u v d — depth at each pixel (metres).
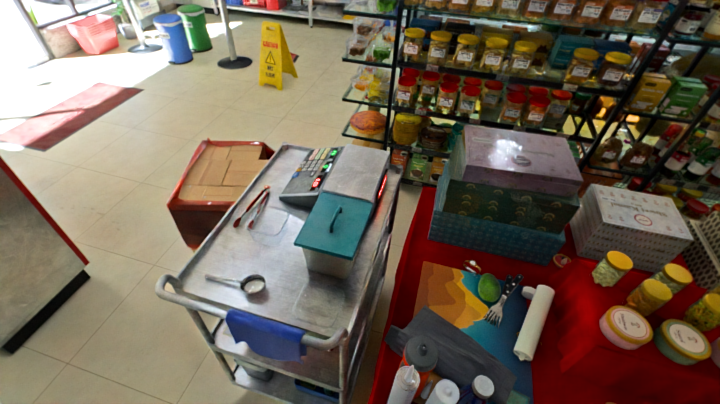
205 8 5.519
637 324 0.863
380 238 1.080
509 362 0.970
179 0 5.504
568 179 0.997
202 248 1.046
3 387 1.552
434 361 0.738
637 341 0.831
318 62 4.262
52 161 2.731
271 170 1.345
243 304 0.930
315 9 5.331
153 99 3.492
